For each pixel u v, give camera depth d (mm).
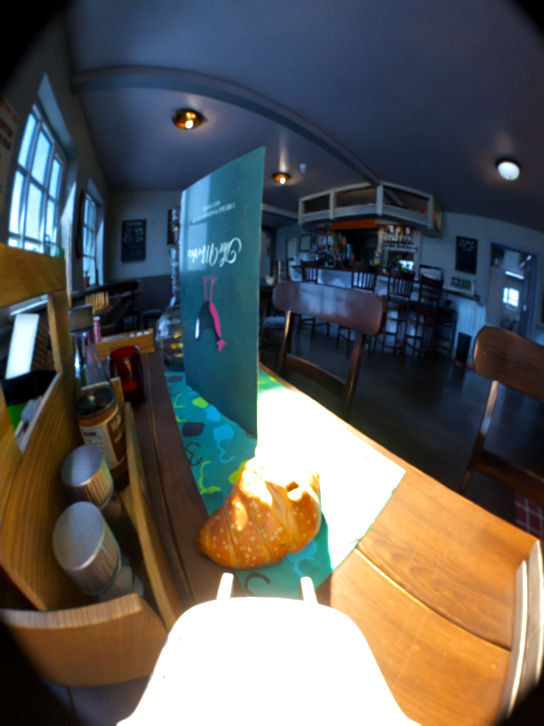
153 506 162
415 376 2588
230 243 245
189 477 207
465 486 377
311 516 145
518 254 2960
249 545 125
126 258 3162
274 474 158
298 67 1045
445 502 174
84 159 1064
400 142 1755
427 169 2065
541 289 1708
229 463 235
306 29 681
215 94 1198
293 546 135
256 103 1394
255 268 227
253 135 2070
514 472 276
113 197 2642
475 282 2909
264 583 123
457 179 1922
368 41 678
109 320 960
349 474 230
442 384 2373
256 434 276
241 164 213
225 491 199
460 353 3103
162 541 134
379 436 1532
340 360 2979
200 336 321
